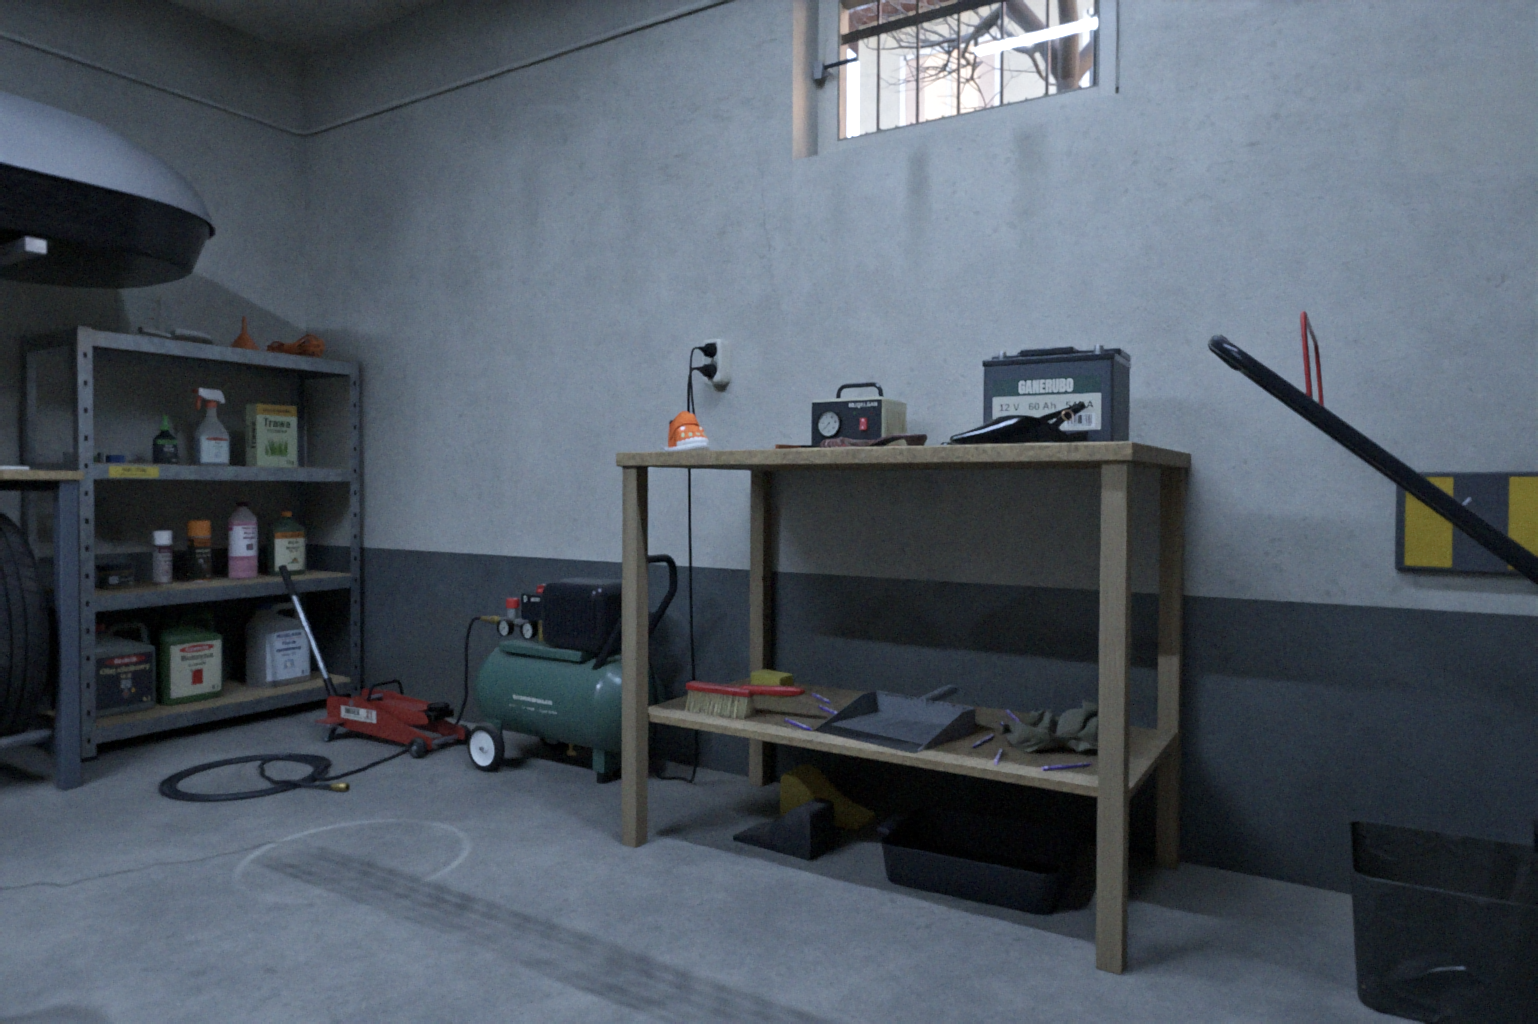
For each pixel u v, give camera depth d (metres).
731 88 2.548
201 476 2.914
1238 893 1.828
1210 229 1.937
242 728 3.036
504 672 2.581
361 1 3.150
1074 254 2.081
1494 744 1.704
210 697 3.042
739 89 2.535
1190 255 1.958
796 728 1.945
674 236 2.655
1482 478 1.692
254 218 3.404
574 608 2.466
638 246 2.724
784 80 2.461
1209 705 1.950
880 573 2.337
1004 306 2.164
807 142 2.514
